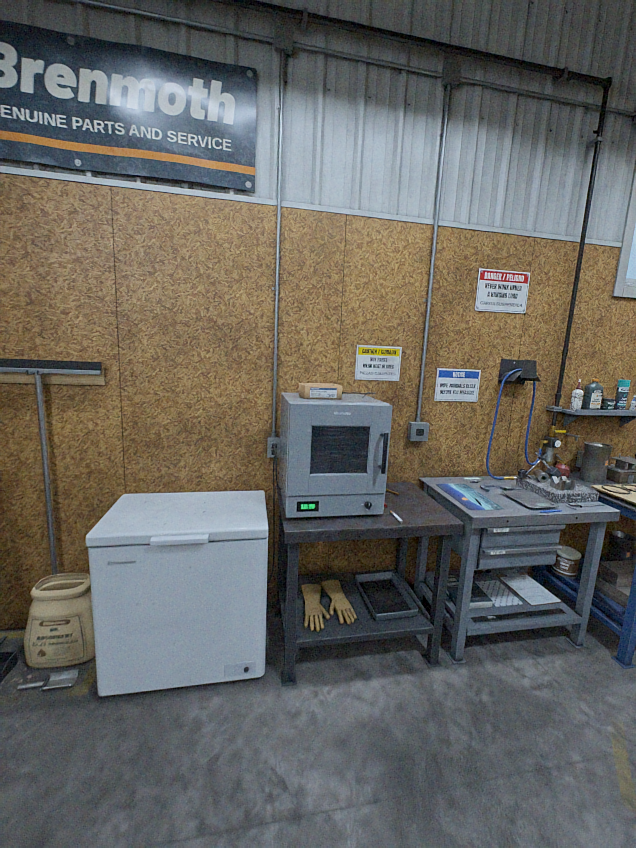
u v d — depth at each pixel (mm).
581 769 1488
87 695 1710
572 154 2199
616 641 2196
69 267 1819
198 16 1749
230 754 1486
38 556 2034
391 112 1983
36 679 1781
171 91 1747
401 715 1680
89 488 2020
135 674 1677
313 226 1994
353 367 2175
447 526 1785
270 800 1338
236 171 1868
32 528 2002
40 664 1823
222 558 1655
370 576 2297
